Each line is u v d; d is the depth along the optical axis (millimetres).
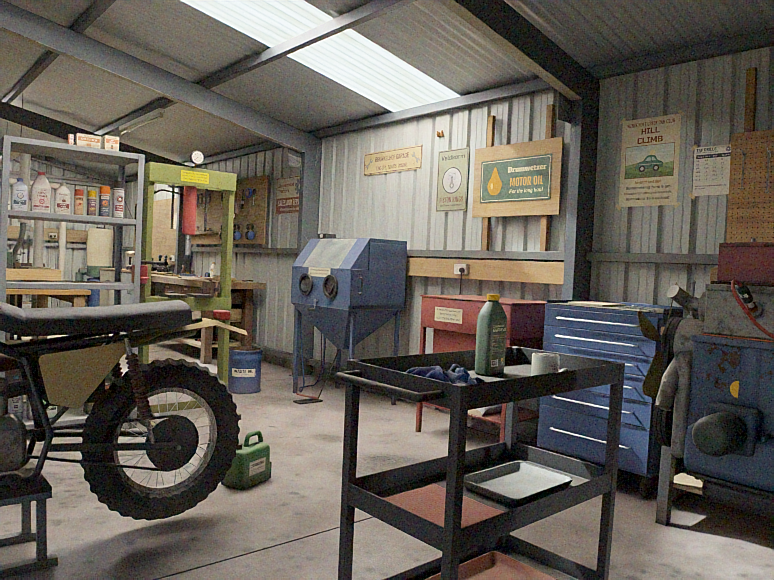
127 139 7796
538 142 4089
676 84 3459
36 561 2078
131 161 3955
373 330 5042
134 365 2276
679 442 1282
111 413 2316
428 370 1635
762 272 1176
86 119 7230
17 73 5997
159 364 2455
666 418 1337
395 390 1425
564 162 4018
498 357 1874
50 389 2112
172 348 7505
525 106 4253
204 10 4062
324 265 5423
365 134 5570
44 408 2125
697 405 1249
